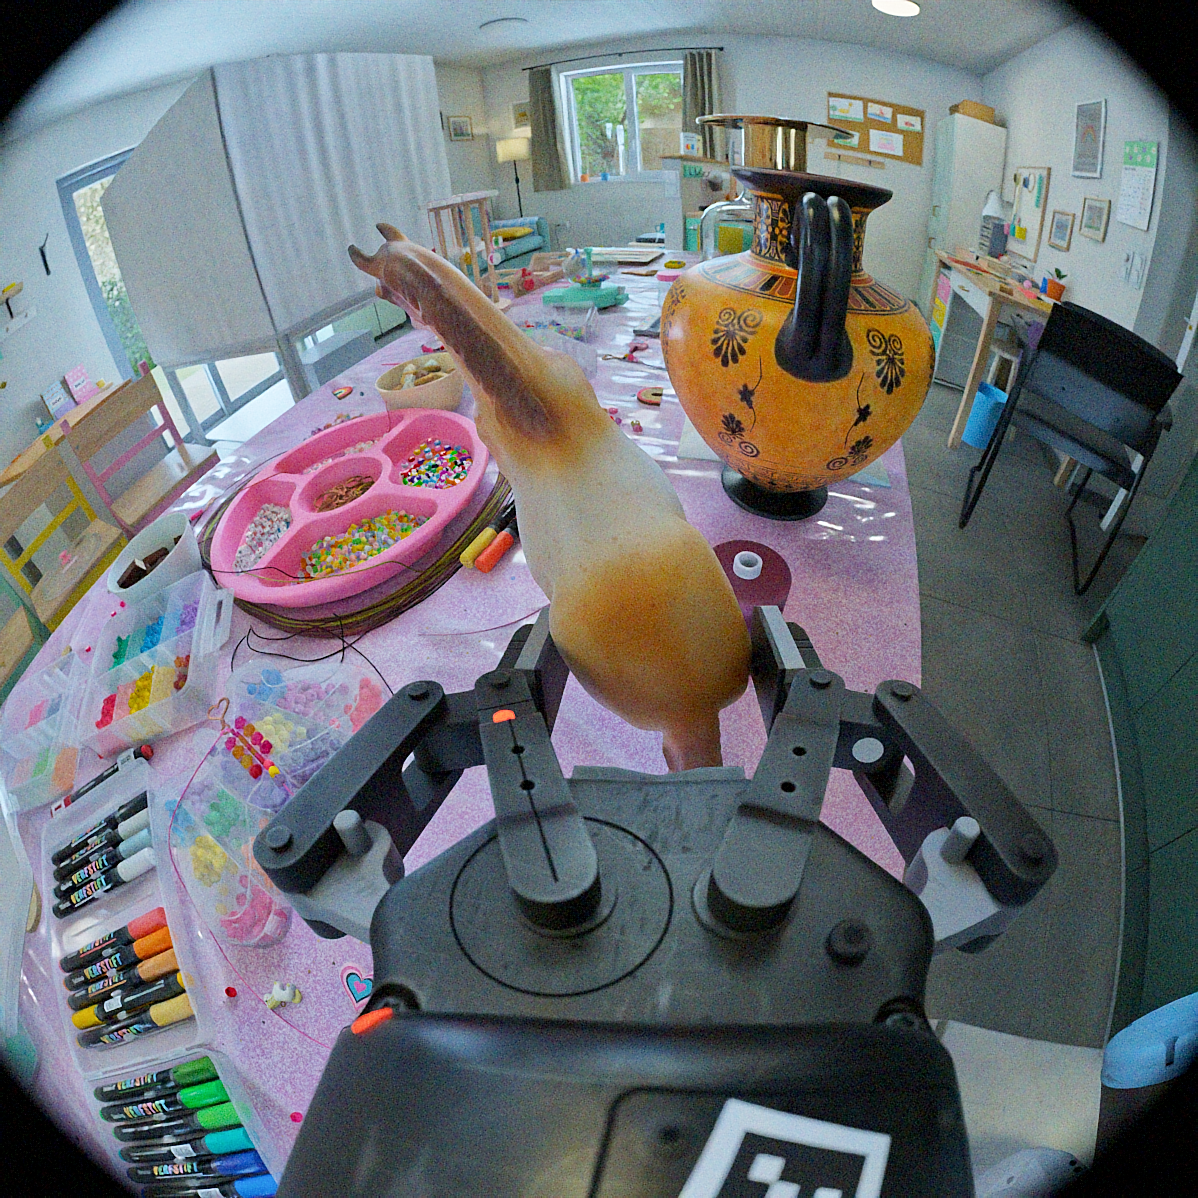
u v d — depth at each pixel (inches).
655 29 91.25
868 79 85.09
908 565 13.43
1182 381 31.73
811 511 14.94
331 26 51.95
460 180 148.53
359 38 64.83
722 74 104.28
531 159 153.30
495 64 120.49
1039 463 68.83
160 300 49.17
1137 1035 2.44
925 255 121.90
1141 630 30.30
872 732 3.73
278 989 6.49
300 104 31.99
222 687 12.04
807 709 3.71
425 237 61.33
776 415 10.38
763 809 2.61
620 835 2.82
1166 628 26.10
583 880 2.19
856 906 2.11
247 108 26.81
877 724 3.70
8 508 31.56
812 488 13.34
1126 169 24.34
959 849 2.35
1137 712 28.30
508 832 2.49
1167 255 25.18
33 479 34.61
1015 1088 5.11
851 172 115.37
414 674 12.11
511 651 5.27
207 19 25.23
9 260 31.95
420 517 15.59
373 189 49.01
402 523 15.25
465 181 151.06
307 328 51.30
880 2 41.69
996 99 60.65
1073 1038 15.32
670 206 82.93
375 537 15.12
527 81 125.03
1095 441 37.88
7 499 31.15
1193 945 9.77
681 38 96.80
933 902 2.19
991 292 49.74
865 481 16.21
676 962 2.00
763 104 108.55
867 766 3.86
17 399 48.14
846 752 3.91
